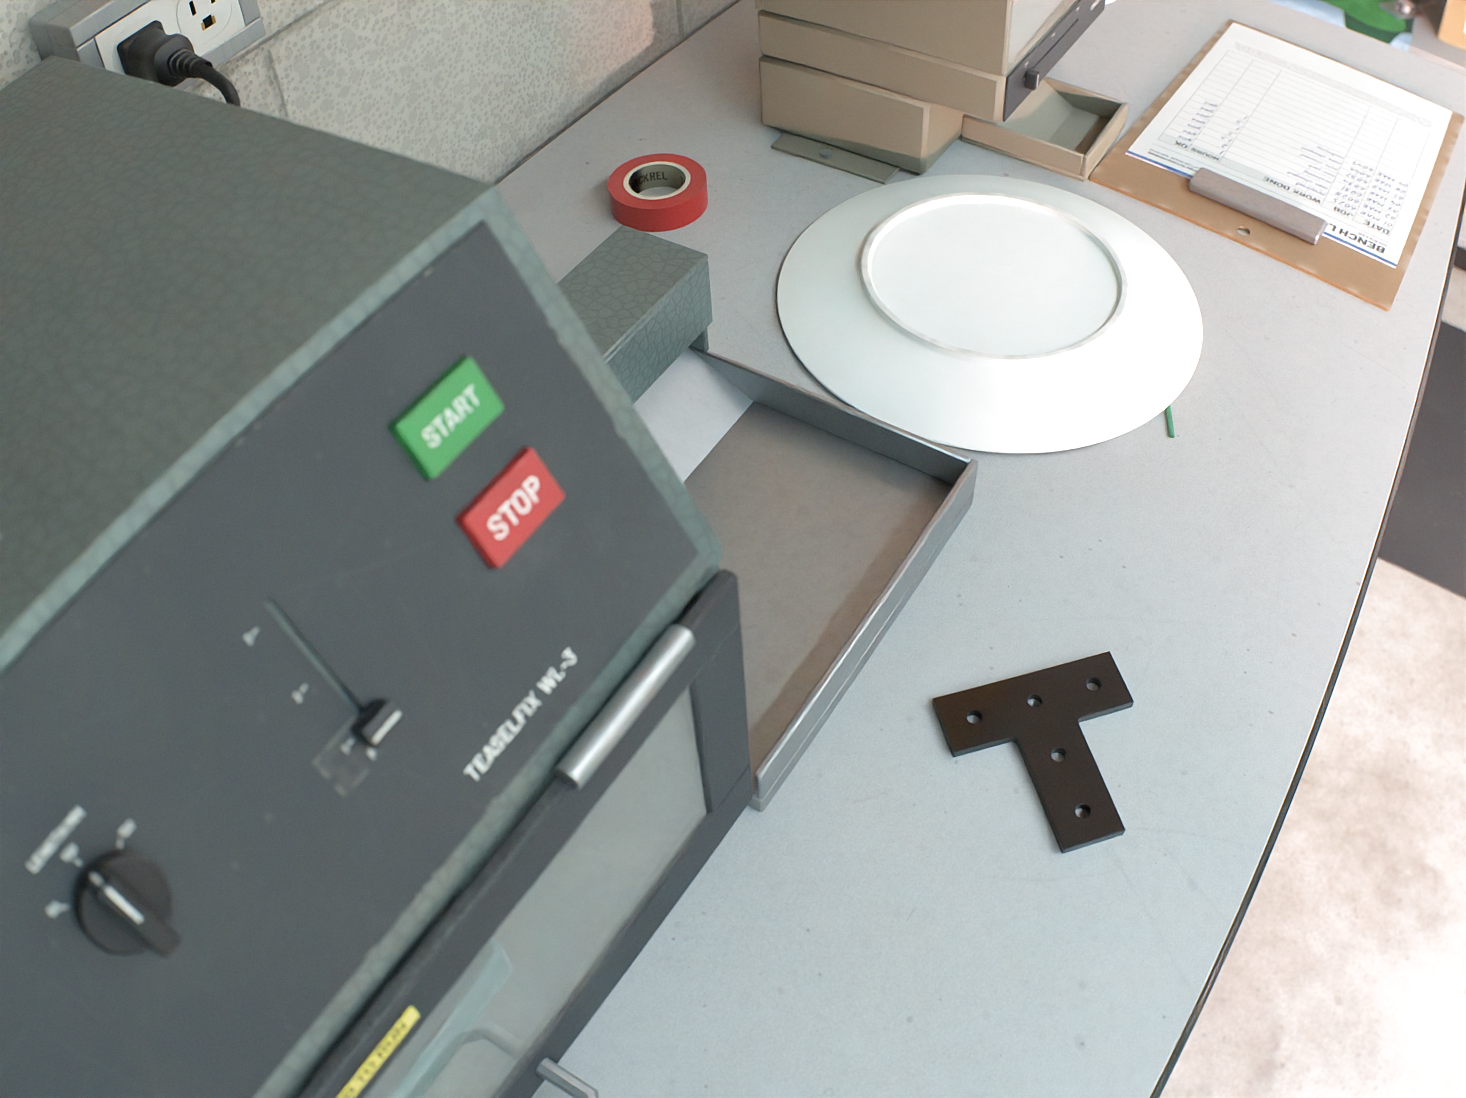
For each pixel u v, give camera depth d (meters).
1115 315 0.700
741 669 0.449
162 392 0.297
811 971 0.498
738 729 0.474
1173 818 0.530
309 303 0.314
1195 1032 1.257
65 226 0.351
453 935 0.336
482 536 0.337
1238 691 0.568
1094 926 0.501
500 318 0.343
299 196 0.347
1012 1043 0.471
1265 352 0.714
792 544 0.624
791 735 0.533
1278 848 1.389
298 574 0.303
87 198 0.360
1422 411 1.825
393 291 0.321
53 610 0.259
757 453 0.663
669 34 0.993
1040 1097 0.455
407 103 0.775
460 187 0.343
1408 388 0.691
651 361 0.625
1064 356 0.683
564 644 0.362
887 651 0.596
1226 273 0.761
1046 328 0.701
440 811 0.333
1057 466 0.663
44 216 0.356
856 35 0.776
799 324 0.732
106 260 0.336
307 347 0.305
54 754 0.257
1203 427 0.677
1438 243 0.782
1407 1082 1.180
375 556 0.318
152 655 0.275
